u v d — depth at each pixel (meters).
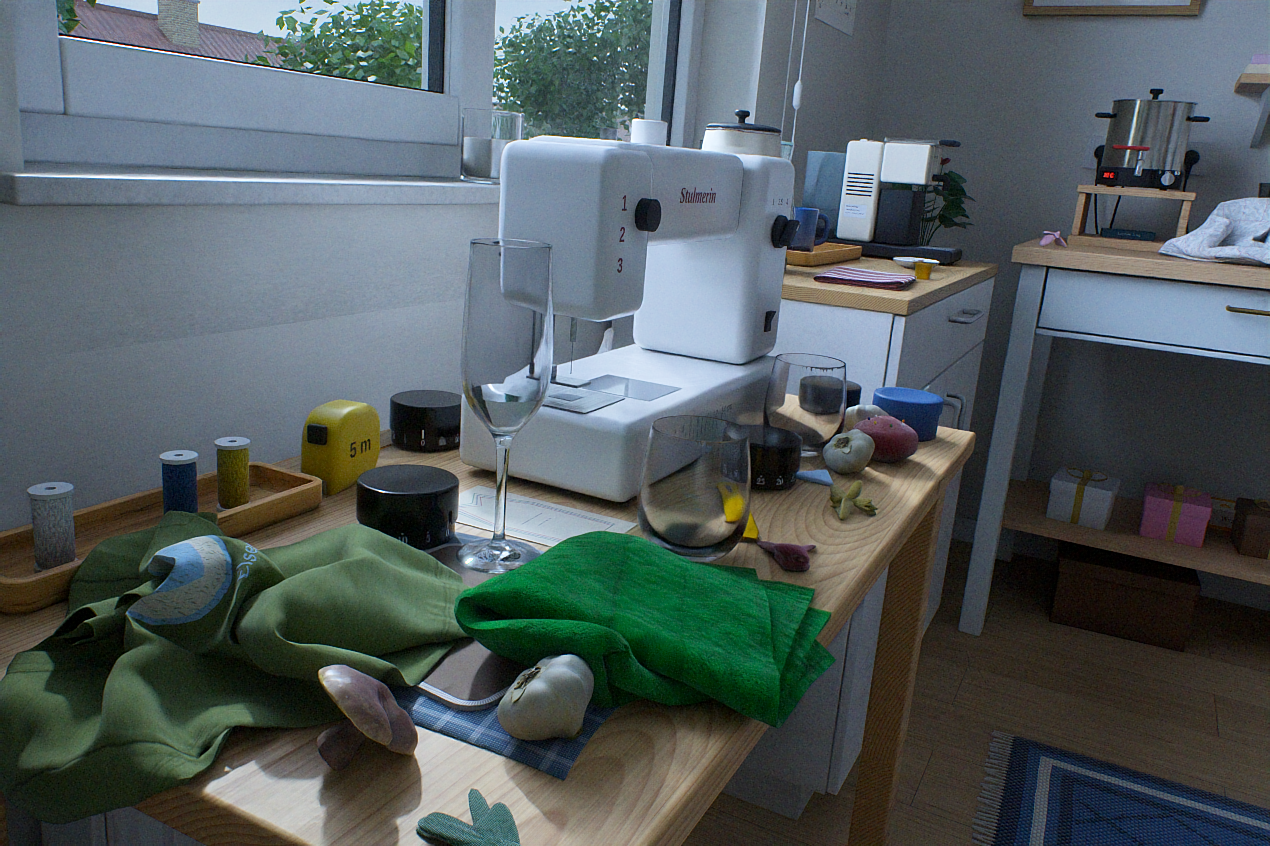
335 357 1.072
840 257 1.830
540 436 0.820
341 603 0.527
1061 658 2.243
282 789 0.434
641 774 0.463
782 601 0.625
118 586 0.591
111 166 0.940
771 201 1.009
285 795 0.430
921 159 1.915
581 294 0.776
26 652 0.521
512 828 0.410
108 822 0.797
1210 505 2.306
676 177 0.849
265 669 0.495
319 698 0.499
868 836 1.248
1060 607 2.409
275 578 0.550
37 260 0.767
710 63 2.031
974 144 2.710
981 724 1.942
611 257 0.765
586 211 0.760
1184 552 2.279
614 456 0.790
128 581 0.595
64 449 0.815
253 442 0.991
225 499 0.721
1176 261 1.966
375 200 1.032
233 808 0.420
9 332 0.758
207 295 0.911
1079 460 2.742
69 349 0.803
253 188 0.892
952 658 2.202
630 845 0.415
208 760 0.442
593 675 0.493
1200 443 2.598
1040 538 2.829
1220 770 1.854
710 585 0.598
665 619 0.546
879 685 1.202
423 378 1.213
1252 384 2.519
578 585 0.551
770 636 0.554
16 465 0.782
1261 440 2.534
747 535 0.760
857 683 1.543
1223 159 2.457
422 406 0.906
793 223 1.036
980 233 2.747
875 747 1.220
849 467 0.933
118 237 0.823
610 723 0.503
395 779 0.446
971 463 2.878
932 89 2.733
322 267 1.031
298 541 0.697
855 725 1.595
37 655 0.519
